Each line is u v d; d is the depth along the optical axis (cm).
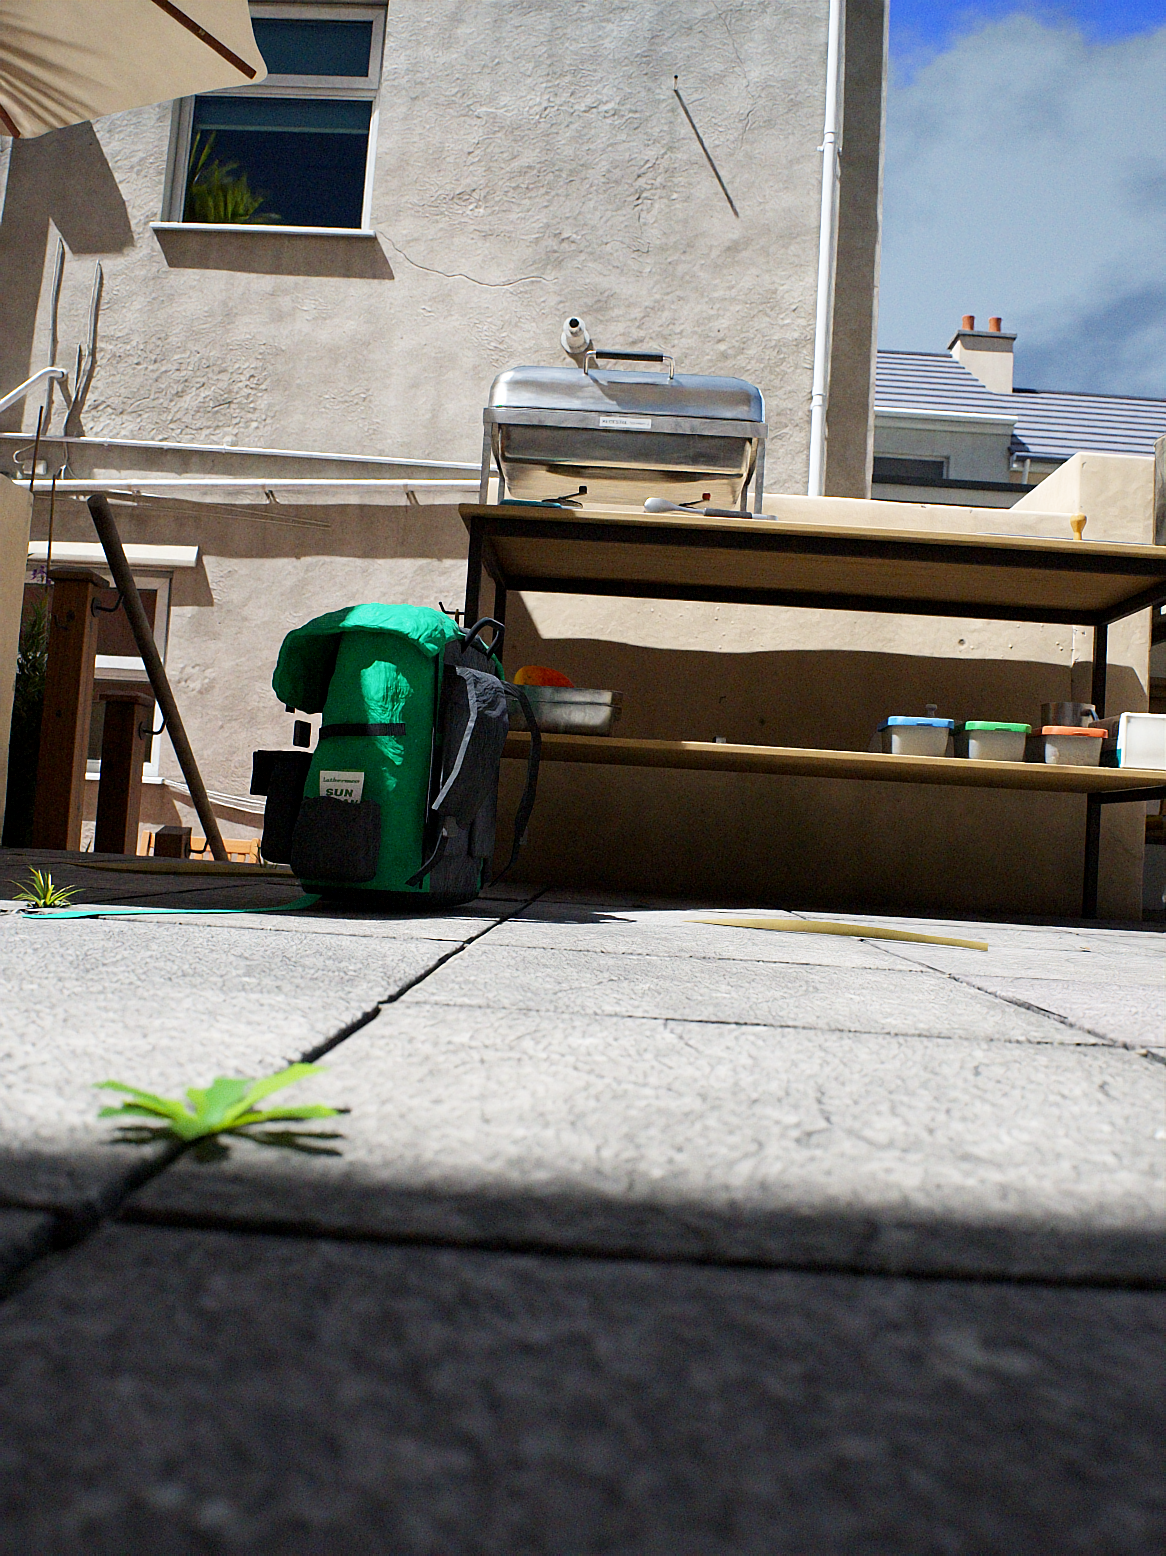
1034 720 296.8
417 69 685.0
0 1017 64.6
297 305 679.7
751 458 272.7
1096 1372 27.2
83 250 683.3
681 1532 19.9
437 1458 21.9
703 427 250.6
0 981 77.9
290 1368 25.2
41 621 351.8
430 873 166.7
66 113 365.0
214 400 677.5
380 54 696.9
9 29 338.5
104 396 678.7
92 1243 31.7
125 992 76.9
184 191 697.7
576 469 256.7
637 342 675.1
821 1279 32.5
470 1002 82.6
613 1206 38.0
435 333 677.1
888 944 163.4
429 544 671.4
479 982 94.6
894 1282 32.6
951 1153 47.7
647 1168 42.8
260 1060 58.0
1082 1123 54.9
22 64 351.0
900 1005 95.9
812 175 678.3
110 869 221.3
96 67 341.2
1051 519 299.2
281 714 668.2
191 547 672.3
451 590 670.0
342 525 672.7
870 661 298.1
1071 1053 76.2
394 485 666.5
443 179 681.6
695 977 107.7
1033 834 295.3
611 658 299.3
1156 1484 22.1
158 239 682.8
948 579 268.3
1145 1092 63.7
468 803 162.3
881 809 296.3
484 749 163.4
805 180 678.2
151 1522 19.1
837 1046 73.2
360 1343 26.7
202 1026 66.6
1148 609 297.5
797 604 292.2
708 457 253.3
